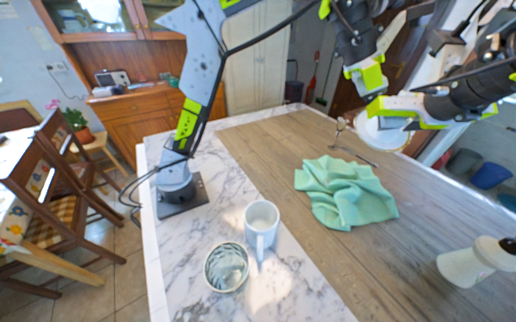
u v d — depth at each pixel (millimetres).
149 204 471
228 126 844
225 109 1995
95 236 1248
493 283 341
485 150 1862
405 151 900
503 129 1692
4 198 631
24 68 1152
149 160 615
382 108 227
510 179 1657
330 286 336
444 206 505
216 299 312
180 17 215
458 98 183
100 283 986
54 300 933
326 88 2906
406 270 362
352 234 425
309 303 313
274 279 342
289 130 838
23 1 993
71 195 981
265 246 381
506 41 139
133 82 1584
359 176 559
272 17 1551
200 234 409
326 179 515
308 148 721
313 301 316
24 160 649
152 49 1527
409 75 1895
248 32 1509
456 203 516
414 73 1860
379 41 257
